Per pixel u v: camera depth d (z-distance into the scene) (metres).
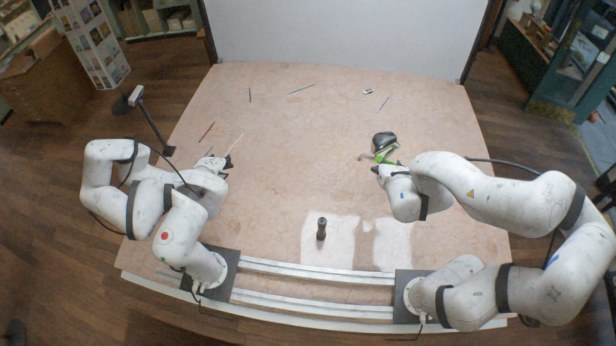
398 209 0.555
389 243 0.889
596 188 1.748
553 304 0.221
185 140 1.199
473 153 1.102
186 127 1.248
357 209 0.972
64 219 1.787
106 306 1.399
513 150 2.073
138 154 0.637
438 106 1.285
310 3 1.203
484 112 2.367
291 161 1.107
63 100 2.378
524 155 2.035
